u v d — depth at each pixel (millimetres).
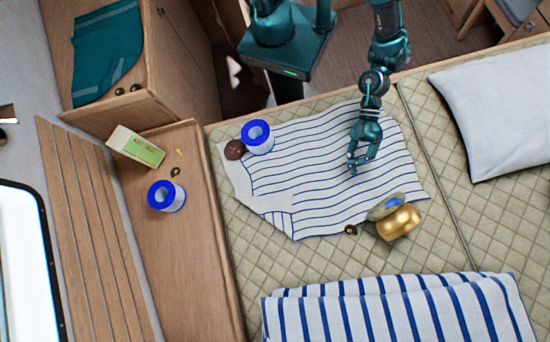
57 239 683
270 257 890
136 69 969
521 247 787
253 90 1952
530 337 589
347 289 704
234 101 1949
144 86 939
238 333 814
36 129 805
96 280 729
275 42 1027
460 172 877
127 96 889
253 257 897
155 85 927
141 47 986
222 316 867
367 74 748
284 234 904
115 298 760
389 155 920
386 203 756
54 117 907
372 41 704
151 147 996
